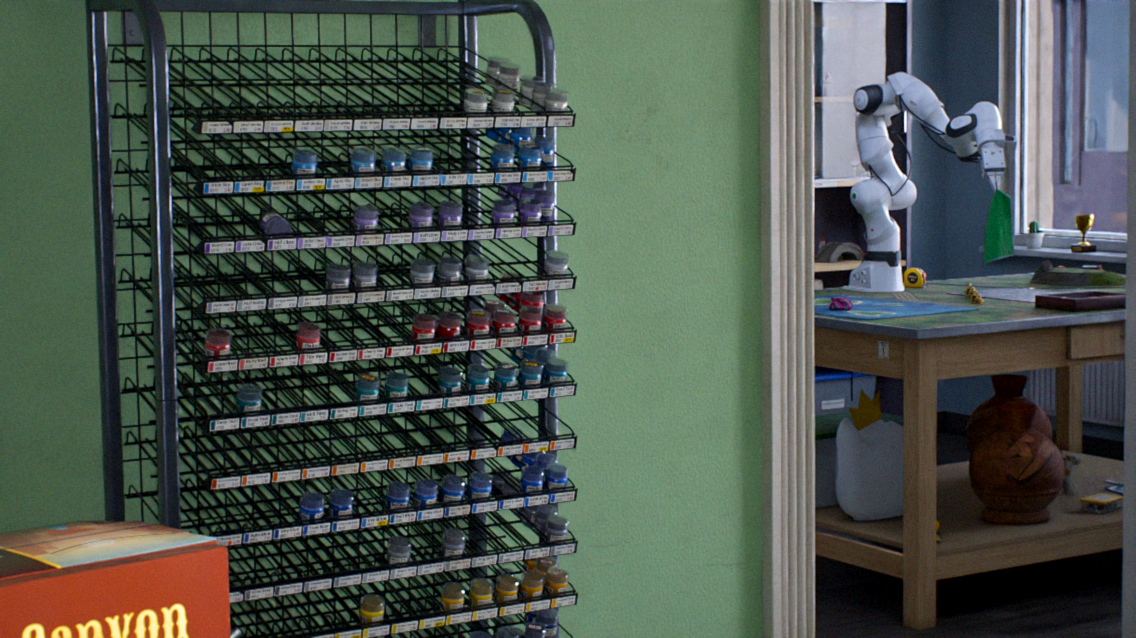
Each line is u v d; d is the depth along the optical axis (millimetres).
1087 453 8951
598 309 3436
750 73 3561
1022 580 6692
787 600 3674
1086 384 8862
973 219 9473
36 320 2938
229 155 3072
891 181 7122
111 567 606
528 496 2973
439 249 3270
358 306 3203
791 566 3674
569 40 3365
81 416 2984
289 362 2758
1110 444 8833
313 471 2791
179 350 2936
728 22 3528
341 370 3154
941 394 9705
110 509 2981
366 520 2840
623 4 3414
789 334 3633
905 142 9005
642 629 3535
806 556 3698
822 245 9131
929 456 6040
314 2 3087
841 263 8946
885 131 7153
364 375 2840
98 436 3000
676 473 3546
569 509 3437
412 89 3222
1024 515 6457
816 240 9223
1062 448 7604
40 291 2938
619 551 3497
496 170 2906
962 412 9623
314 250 2905
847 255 9124
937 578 6108
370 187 2797
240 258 3094
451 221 2866
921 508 6040
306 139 2968
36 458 2954
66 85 2934
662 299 3502
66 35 2928
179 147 3030
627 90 3432
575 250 3403
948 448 9268
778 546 3641
